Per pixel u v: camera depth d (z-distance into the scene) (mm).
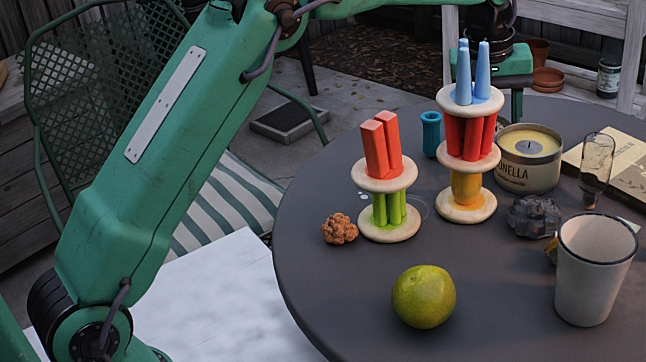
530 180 745
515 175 751
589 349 546
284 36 517
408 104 2494
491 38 738
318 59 3022
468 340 581
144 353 591
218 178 1219
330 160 893
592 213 565
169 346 788
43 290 521
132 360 556
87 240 506
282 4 502
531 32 2655
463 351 571
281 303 834
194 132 497
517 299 617
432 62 2838
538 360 546
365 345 595
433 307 565
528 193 757
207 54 504
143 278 517
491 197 752
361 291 660
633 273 619
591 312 551
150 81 1348
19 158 1729
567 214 720
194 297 864
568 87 1772
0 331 235
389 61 2905
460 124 683
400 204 731
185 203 520
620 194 720
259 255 926
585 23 1499
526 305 608
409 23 3174
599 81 1670
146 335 810
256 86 517
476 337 583
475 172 683
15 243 1809
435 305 565
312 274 693
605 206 722
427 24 3003
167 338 801
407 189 808
